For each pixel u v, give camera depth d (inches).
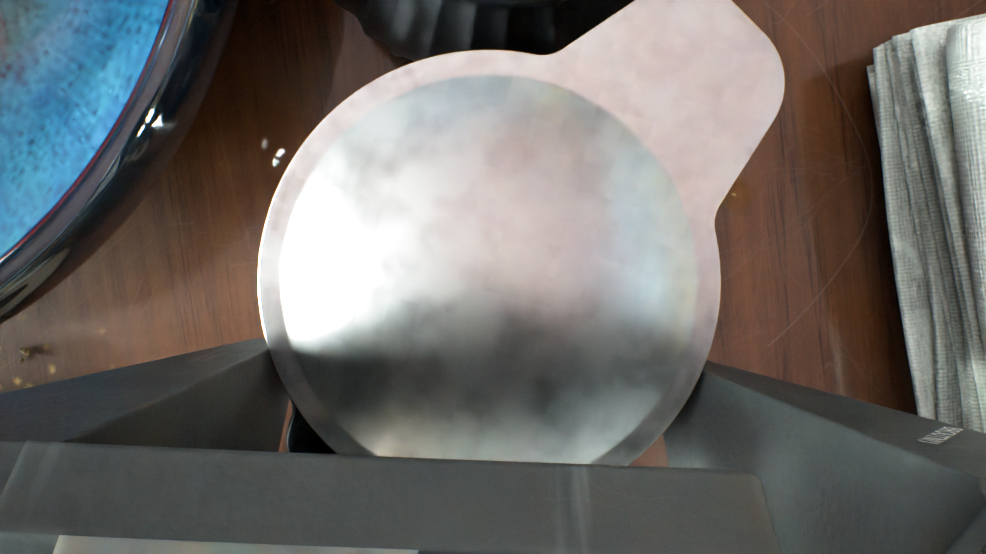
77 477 2.17
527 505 2.21
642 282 5.20
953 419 7.87
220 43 6.65
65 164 7.24
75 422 2.78
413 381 5.23
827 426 3.63
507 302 5.09
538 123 5.17
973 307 6.90
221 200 8.61
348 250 5.21
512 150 5.12
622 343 5.22
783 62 8.32
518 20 6.30
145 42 7.09
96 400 3.22
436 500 2.21
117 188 6.42
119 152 6.28
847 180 8.40
